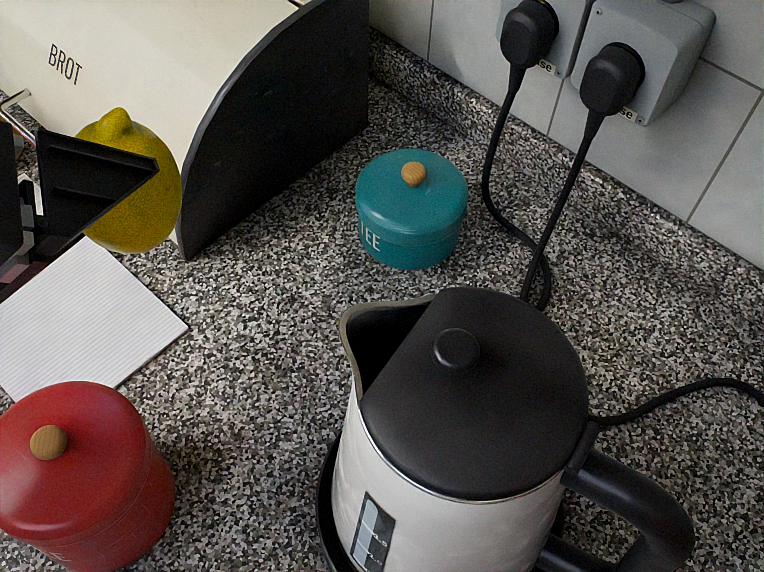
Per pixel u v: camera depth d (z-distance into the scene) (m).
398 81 0.793
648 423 0.599
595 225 0.710
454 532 0.378
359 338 0.413
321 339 0.636
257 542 0.542
